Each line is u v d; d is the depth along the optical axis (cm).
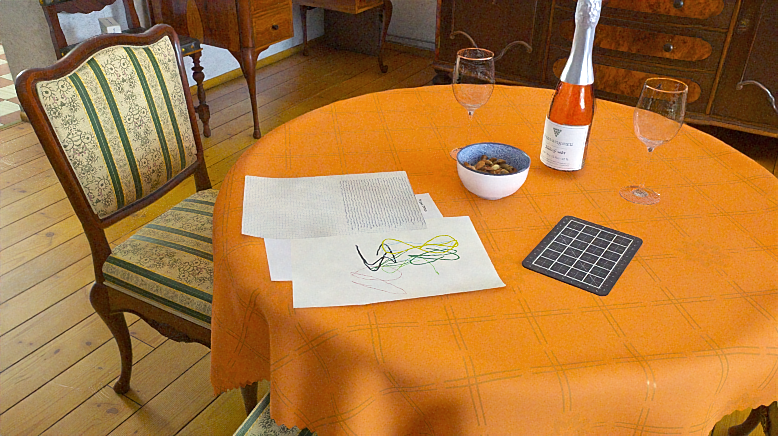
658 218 108.2
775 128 282.4
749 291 91.3
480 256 98.0
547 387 75.8
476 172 107.2
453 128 139.5
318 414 91.5
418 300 88.9
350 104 149.6
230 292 99.3
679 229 105.3
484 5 328.0
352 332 82.8
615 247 100.1
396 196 113.5
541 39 320.6
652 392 76.8
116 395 174.0
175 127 163.9
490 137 135.6
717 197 114.6
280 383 91.6
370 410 84.6
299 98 363.5
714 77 288.4
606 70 304.1
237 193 112.0
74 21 295.5
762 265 96.8
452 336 82.7
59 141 137.1
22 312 203.0
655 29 285.4
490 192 109.0
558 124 114.7
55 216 252.6
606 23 295.4
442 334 83.0
